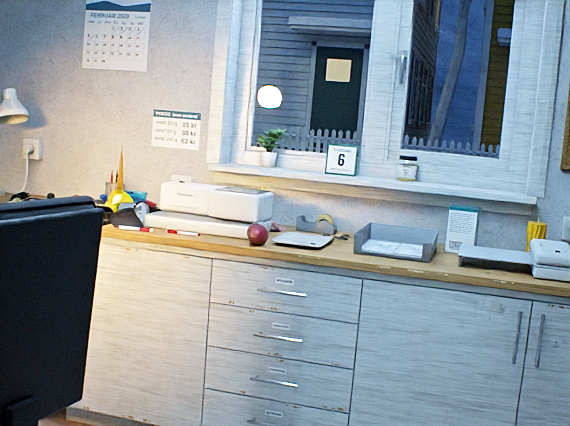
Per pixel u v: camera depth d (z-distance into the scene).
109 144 3.163
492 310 2.253
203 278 2.477
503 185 2.894
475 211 2.606
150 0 3.051
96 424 2.709
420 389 2.331
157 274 2.518
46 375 1.381
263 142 3.034
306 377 2.421
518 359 2.247
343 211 2.940
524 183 2.873
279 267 2.413
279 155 3.107
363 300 2.350
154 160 3.118
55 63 3.192
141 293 2.540
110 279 2.564
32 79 3.228
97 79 3.149
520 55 2.844
